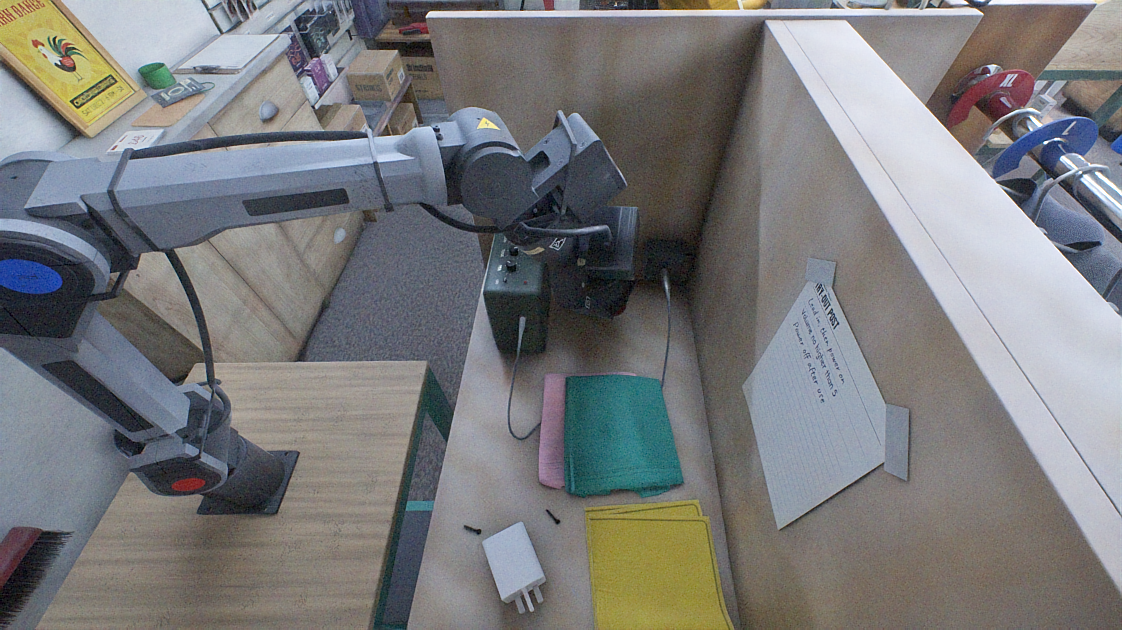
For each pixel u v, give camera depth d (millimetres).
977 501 196
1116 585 145
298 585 488
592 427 588
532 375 666
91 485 1232
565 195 354
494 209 334
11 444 1056
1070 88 2788
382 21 2688
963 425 204
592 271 424
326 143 300
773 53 429
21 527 1048
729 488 519
